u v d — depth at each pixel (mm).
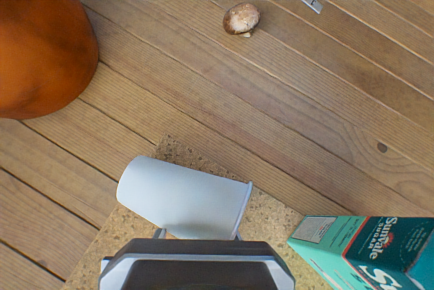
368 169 348
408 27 421
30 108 272
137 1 362
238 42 368
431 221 152
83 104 316
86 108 316
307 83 367
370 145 357
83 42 278
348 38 398
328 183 335
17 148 293
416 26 424
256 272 158
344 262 201
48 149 298
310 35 389
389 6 427
